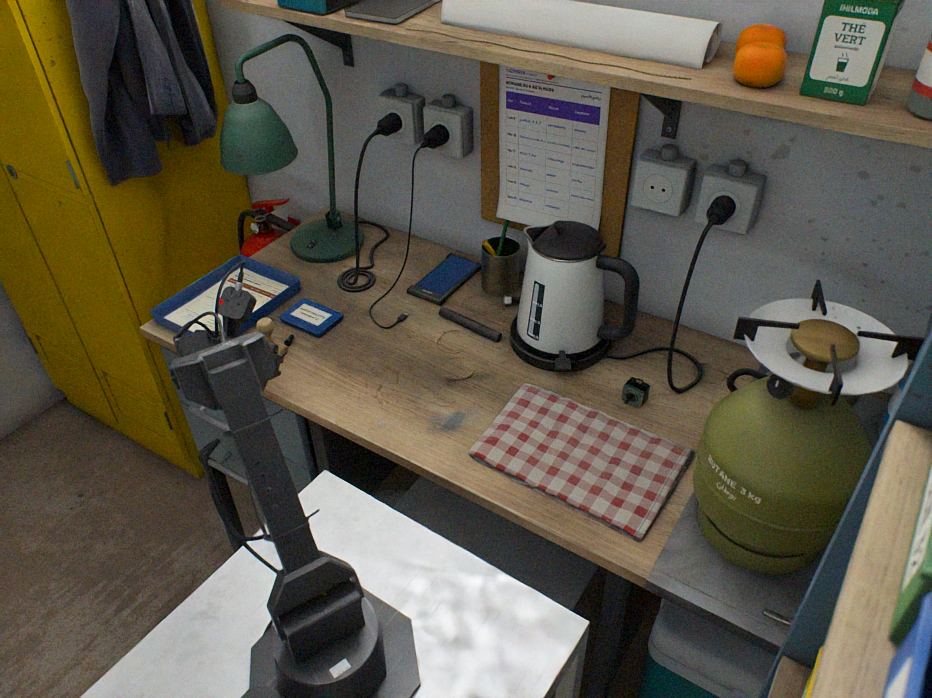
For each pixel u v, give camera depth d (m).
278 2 1.273
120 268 1.692
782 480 0.884
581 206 1.383
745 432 0.912
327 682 0.845
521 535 1.433
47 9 1.381
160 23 1.438
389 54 1.453
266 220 1.783
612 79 1.018
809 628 0.787
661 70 1.018
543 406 1.242
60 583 1.902
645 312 1.453
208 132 1.739
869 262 1.165
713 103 0.961
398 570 1.048
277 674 0.882
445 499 1.504
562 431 1.197
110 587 1.889
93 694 0.927
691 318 1.402
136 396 2.028
